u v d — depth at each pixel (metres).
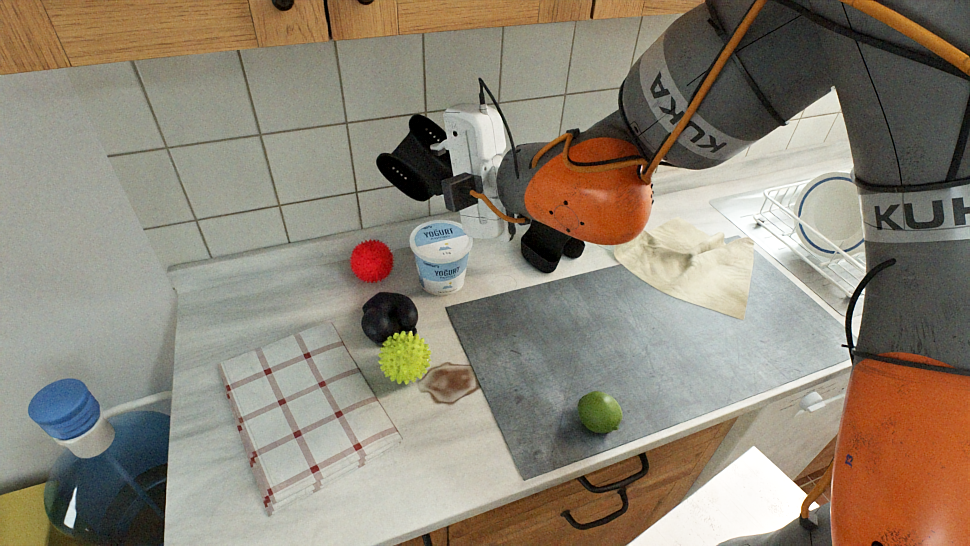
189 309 0.989
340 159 0.982
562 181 0.609
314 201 1.019
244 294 1.025
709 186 1.392
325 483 0.745
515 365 0.917
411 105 0.963
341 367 0.894
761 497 0.720
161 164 0.866
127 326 1.045
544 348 0.949
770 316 1.031
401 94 0.942
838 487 0.348
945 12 0.262
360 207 1.067
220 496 0.727
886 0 0.275
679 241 1.205
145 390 1.171
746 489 0.728
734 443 1.037
